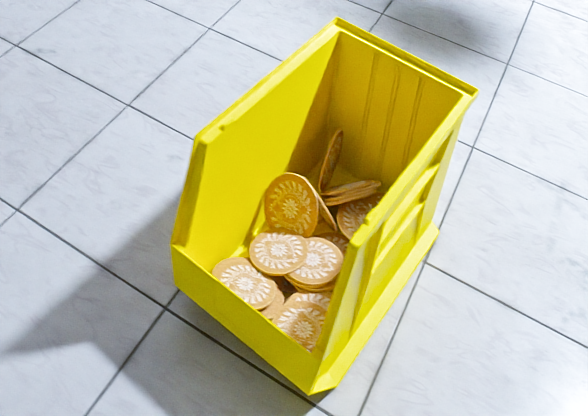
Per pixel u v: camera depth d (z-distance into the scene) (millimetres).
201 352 1105
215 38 1744
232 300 1044
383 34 1806
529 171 1460
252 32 1774
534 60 1765
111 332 1121
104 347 1100
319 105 1338
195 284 1090
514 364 1121
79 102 1532
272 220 1260
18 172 1366
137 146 1442
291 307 1122
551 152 1509
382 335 1148
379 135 1329
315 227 1299
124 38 1720
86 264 1216
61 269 1204
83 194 1335
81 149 1427
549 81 1704
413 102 1256
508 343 1149
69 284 1183
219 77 1629
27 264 1207
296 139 1302
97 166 1392
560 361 1129
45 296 1162
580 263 1284
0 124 1464
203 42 1728
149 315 1149
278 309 1131
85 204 1317
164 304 1166
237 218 1209
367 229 954
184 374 1075
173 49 1699
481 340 1151
